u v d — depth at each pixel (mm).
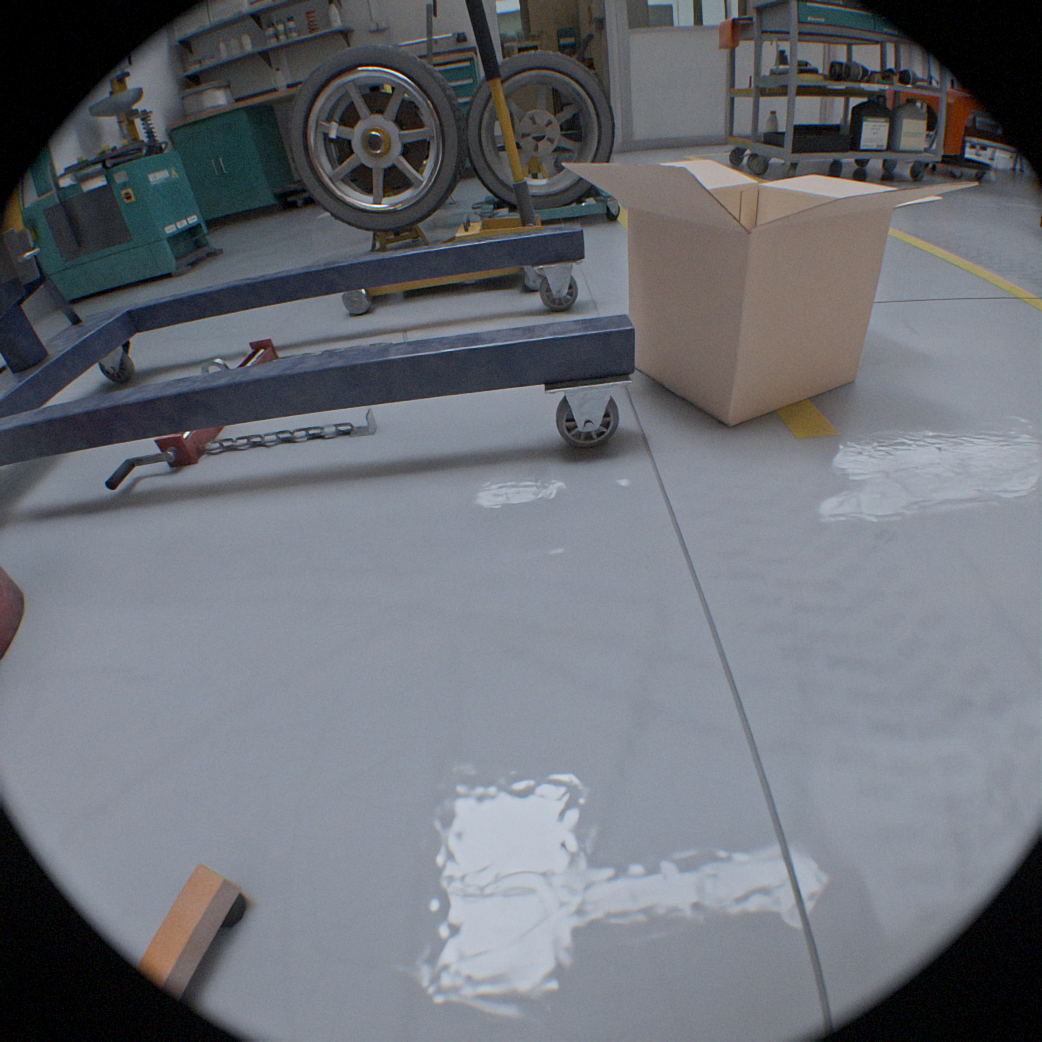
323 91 1569
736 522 672
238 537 773
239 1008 322
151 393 754
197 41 3746
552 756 467
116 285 2635
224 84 3701
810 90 2666
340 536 746
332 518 781
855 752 430
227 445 989
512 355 724
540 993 328
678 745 460
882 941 315
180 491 898
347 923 374
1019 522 603
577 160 2167
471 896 384
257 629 626
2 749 509
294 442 980
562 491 765
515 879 391
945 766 404
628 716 488
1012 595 524
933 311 1132
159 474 957
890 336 1046
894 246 1560
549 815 427
